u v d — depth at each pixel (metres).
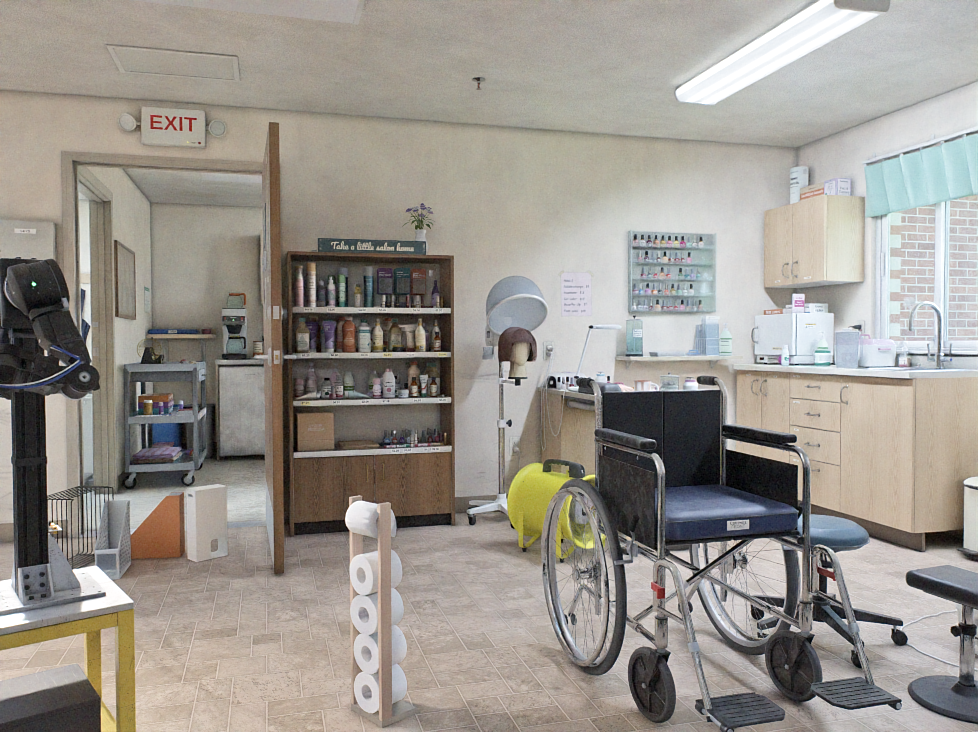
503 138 4.850
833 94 4.243
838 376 4.343
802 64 3.782
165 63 3.711
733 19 3.252
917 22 3.290
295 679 2.445
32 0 3.046
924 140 4.369
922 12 3.190
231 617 3.002
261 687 2.389
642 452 2.200
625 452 2.538
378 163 4.648
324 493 4.300
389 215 4.673
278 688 2.381
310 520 4.284
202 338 7.228
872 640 2.745
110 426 5.489
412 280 4.621
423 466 4.444
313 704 2.274
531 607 3.102
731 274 5.303
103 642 2.755
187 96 4.232
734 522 2.171
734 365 5.264
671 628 2.868
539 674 2.474
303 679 2.444
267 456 4.155
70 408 4.228
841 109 4.517
